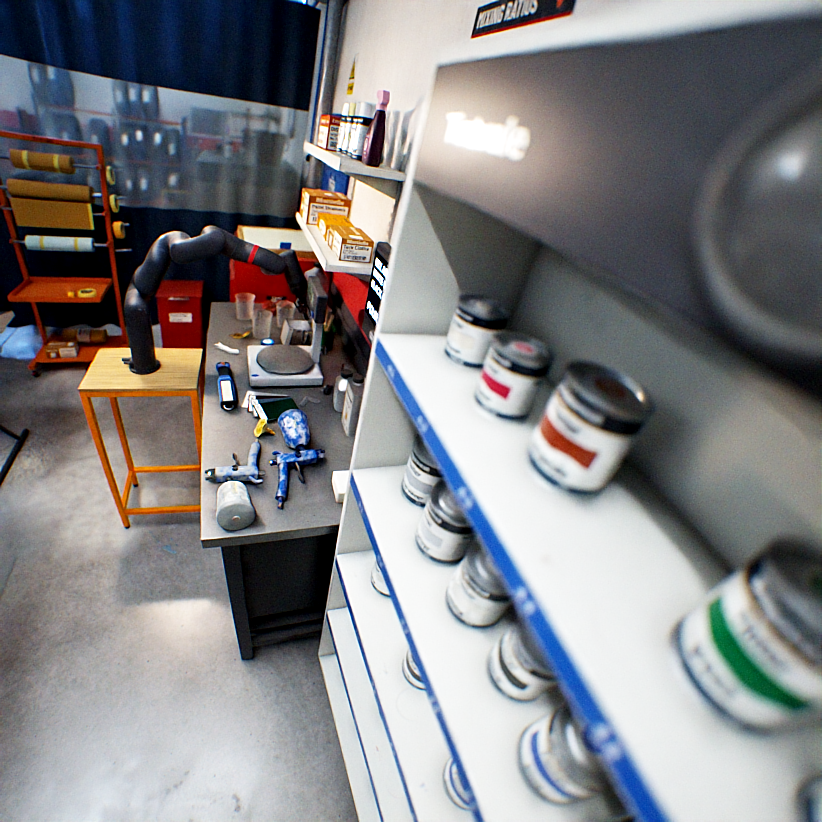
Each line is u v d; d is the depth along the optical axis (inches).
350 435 56.45
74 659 53.63
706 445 18.06
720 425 17.39
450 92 18.04
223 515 38.73
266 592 53.37
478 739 20.36
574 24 10.94
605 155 10.58
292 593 55.63
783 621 9.33
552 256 27.21
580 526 17.28
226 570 44.23
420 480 32.44
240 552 46.22
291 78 97.83
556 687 23.56
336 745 53.54
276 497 44.56
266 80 95.96
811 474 13.91
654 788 9.48
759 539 15.69
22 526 67.88
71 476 79.86
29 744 44.90
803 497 14.16
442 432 20.76
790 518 14.59
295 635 60.96
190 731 50.52
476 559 24.96
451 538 27.88
